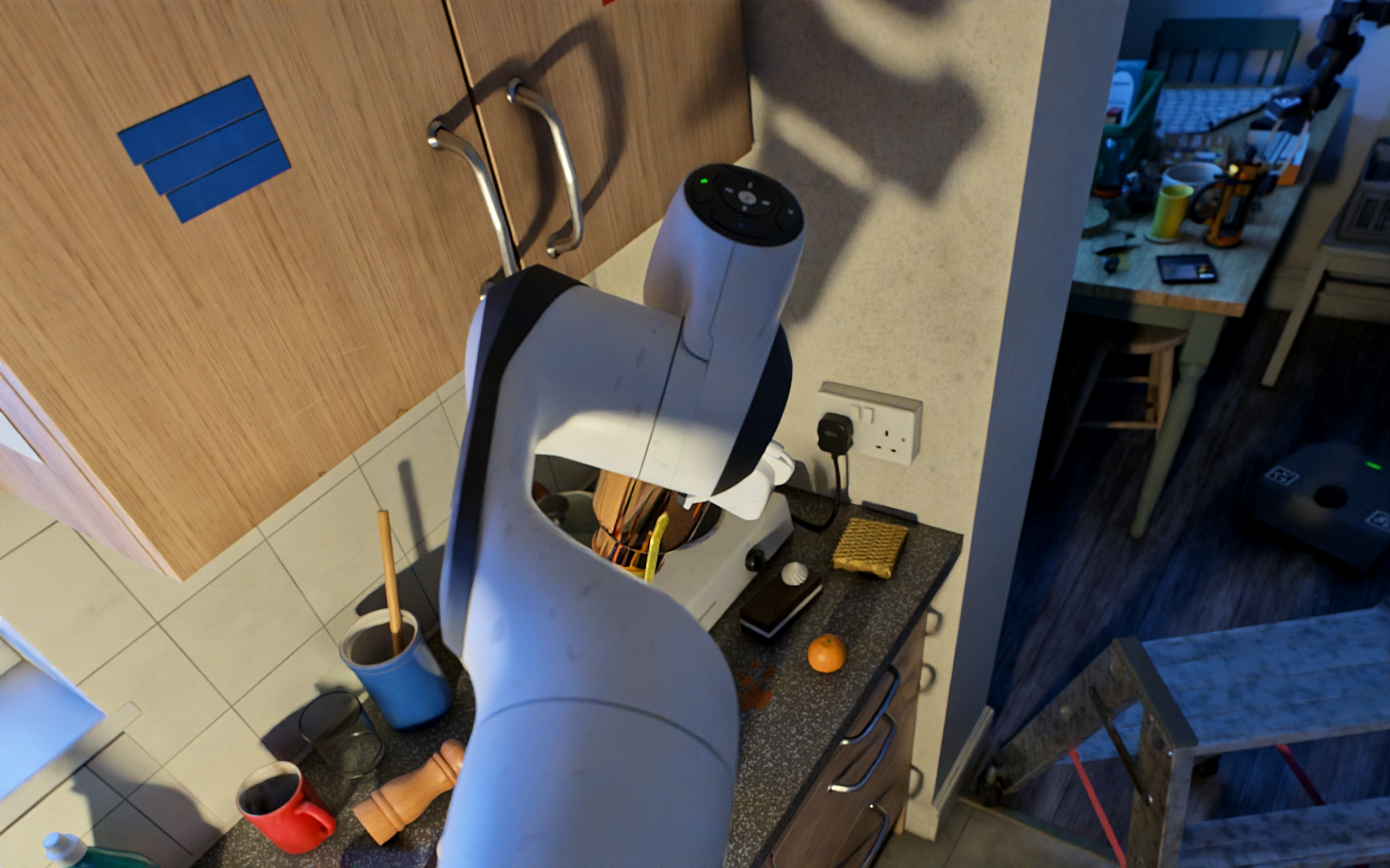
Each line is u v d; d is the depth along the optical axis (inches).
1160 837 48.56
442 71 25.97
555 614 13.51
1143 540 96.88
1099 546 97.21
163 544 23.99
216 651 39.70
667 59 33.66
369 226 25.77
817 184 40.26
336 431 27.27
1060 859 73.95
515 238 30.55
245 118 21.90
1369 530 85.32
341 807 43.45
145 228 20.95
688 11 33.69
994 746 82.14
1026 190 36.04
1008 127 34.29
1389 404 106.04
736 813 40.09
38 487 26.17
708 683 13.47
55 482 24.52
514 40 27.66
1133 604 91.08
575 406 18.50
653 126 34.32
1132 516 99.57
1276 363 109.38
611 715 12.25
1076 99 37.36
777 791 40.55
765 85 38.40
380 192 25.68
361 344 26.93
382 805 40.44
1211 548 94.70
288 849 41.45
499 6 26.79
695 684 13.23
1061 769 79.56
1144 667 48.73
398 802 40.66
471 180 28.16
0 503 30.65
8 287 19.15
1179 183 81.52
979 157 35.64
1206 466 103.33
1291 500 90.09
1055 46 32.86
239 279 23.19
